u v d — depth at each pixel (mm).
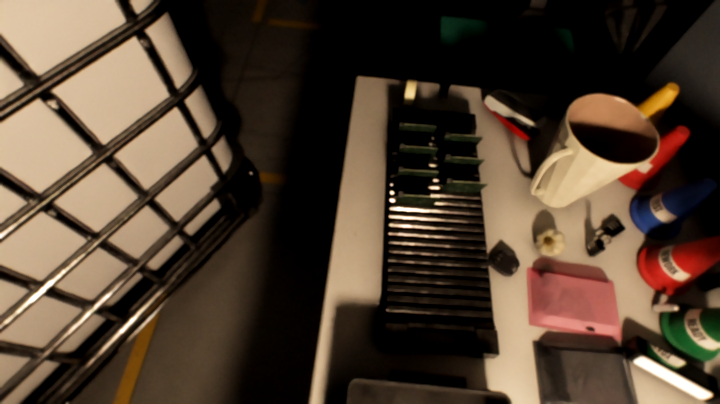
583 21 2355
